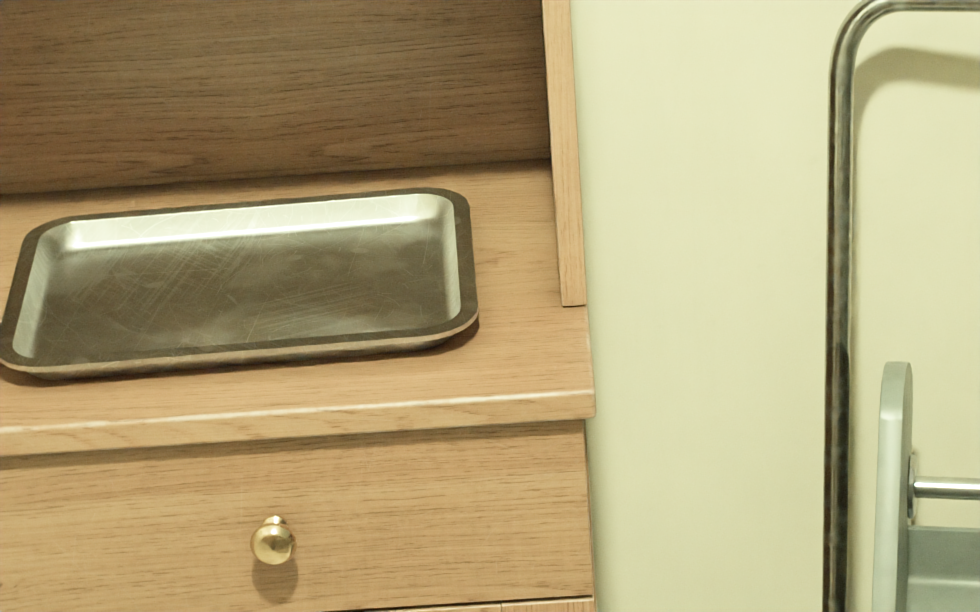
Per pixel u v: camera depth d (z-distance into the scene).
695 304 2.335
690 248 2.310
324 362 1.943
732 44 2.223
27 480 1.920
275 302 2.033
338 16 2.177
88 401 1.914
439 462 1.918
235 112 2.215
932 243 2.311
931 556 2.263
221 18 2.177
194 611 1.974
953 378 2.373
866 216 2.298
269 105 2.213
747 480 2.419
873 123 2.258
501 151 2.235
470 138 2.229
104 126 2.220
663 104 2.247
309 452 1.912
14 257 2.138
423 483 1.926
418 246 2.104
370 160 2.237
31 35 2.181
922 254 2.316
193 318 2.018
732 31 2.217
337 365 1.938
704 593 2.475
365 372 1.925
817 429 2.396
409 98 2.212
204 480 1.922
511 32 2.186
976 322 2.347
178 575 1.959
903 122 2.258
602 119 2.252
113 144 2.227
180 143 2.228
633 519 2.437
